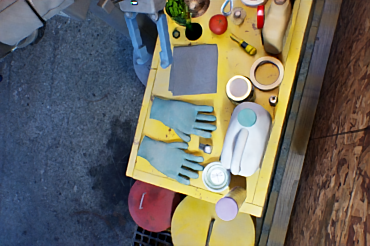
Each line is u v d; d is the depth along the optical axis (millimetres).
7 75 2453
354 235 442
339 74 995
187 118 1053
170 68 1098
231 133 805
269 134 868
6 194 2398
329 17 1540
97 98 2224
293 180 1546
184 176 1064
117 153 2159
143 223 1638
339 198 588
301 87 1636
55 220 2267
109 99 2198
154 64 1120
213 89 1043
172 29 1104
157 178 1090
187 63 1074
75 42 2298
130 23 721
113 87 2194
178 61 1083
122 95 2172
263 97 1007
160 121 1098
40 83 2364
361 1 901
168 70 1100
